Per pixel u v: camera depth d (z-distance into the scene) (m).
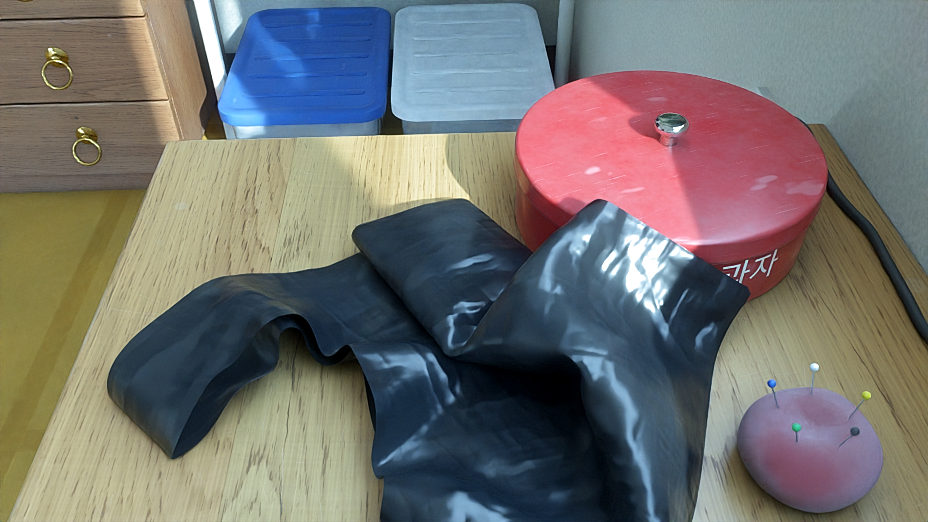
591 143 0.501
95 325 0.470
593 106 0.533
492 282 0.462
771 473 0.364
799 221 0.449
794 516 0.375
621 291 0.432
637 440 0.351
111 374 0.417
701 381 0.428
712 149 0.494
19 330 1.457
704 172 0.476
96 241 1.640
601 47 1.488
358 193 0.562
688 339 0.440
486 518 0.346
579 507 0.373
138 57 1.516
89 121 1.604
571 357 0.365
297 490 0.387
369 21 1.797
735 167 0.480
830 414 0.375
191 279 0.498
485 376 0.435
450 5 1.851
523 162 0.489
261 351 0.436
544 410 0.417
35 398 1.341
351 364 0.446
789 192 0.463
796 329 0.463
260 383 0.436
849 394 0.428
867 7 0.565
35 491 0.388
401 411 0.400
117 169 1.683
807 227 0.481
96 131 1.620
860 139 0.580
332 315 0.466
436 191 0.563
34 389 1.356
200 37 1.801
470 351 0.402
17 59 1.510
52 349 1.422
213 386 0.433
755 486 0.387
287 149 0.603
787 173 0.477
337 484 0.390
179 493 0.387
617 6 1.346
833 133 0.619
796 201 0.457
